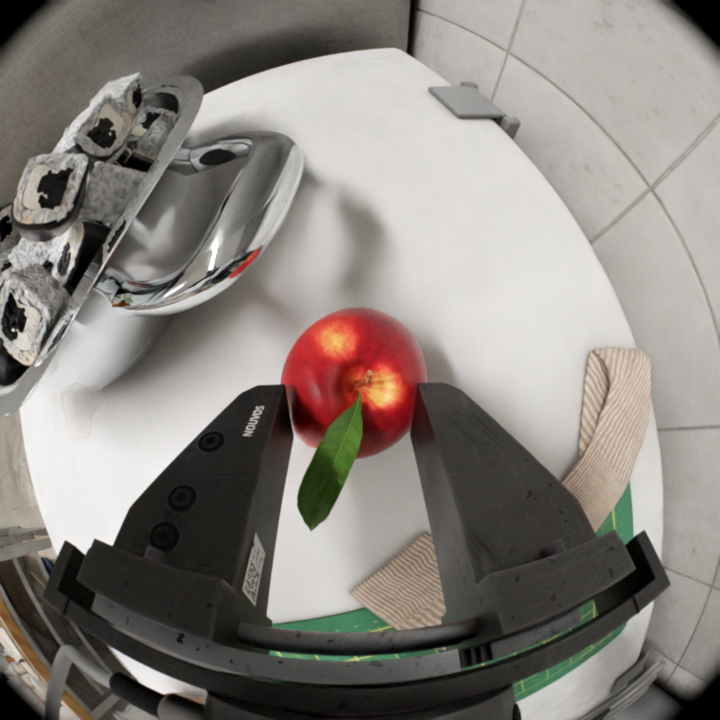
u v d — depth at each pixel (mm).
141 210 98
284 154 97
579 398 154
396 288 168
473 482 65
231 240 91
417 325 164
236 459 72
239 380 162
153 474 152
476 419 86
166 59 192
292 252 174
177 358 165
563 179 257
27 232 56
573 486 139
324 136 194
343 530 146
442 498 70
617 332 161
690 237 120
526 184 183
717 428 123
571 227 176
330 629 130
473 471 69
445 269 170
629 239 203
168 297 96
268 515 71
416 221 176
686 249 131
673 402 194
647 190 148
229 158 122
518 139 287
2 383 82
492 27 164
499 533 52
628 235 202
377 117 198
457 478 67
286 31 236
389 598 132
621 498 137
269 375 162
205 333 167
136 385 163
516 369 159
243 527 54
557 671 105
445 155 188
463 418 87
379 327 109
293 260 173
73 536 140
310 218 179
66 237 91
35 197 52
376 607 130
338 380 107
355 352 107
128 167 101
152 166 87
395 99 204
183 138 90
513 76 211
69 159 60
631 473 136
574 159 221
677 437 189
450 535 61
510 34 154
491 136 194
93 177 81
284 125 199
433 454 81
